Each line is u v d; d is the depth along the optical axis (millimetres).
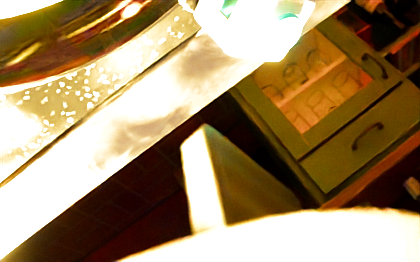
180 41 187
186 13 177
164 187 2059
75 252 2076
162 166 1925
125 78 186
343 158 1176
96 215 1936
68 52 95
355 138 1154
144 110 206
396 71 1255
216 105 1807
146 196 2035
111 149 214
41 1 69
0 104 161
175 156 1920
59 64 98
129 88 192
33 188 204
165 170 1960
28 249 1854
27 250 1856
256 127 1378
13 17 74
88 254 2148
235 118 1947
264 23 156
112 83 184
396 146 1154
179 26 180
